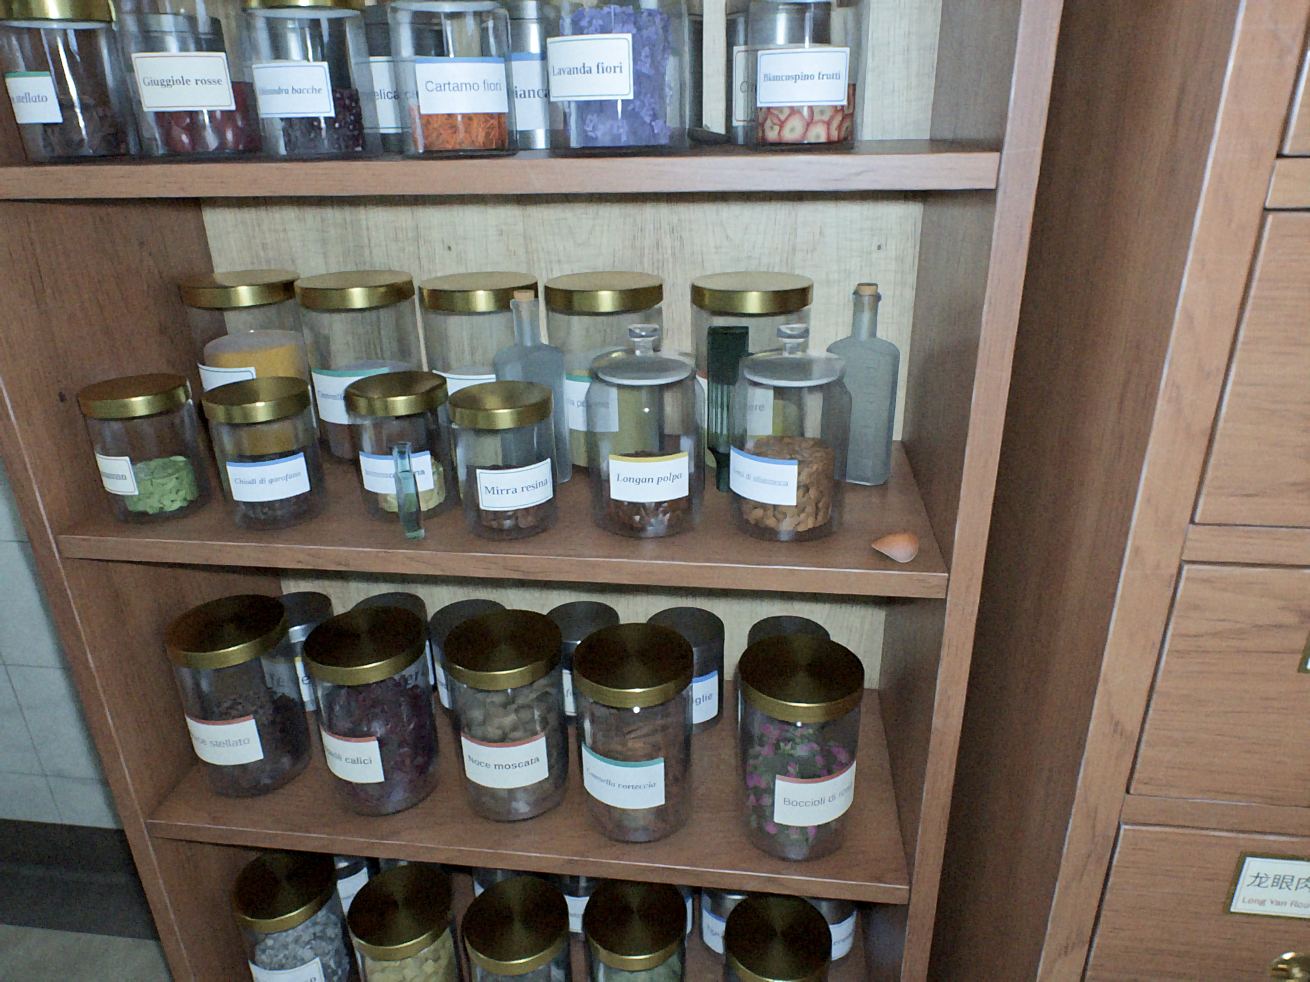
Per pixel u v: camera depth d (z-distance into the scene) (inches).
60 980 49.03
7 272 28.05
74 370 30.86
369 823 34.76
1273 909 22.78
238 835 34.80
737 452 28.34
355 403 29.09
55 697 50.30
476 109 24.12
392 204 36.22
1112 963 24.28
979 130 24.35
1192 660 20.42
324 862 41.13
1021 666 27.46
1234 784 21.56
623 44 22.51
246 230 37.46
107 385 30.77
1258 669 20.29
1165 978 24.24
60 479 30.41
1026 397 27.88
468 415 27.49
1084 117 23.36
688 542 28.76
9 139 27.96
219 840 35.05
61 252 30.13
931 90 32.07
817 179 22.65
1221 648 20.21
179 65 25.24
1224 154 16.42
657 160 22.97
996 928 29.34
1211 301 17.44
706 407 33.21
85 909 53.41
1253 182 16.54
